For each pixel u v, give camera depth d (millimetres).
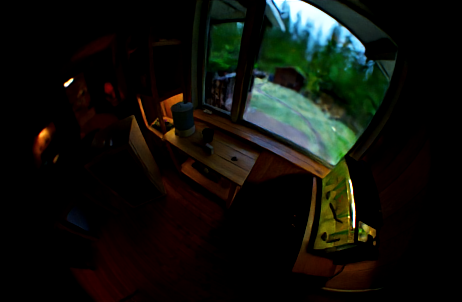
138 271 492
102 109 2318
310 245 399
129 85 1515
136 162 678
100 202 582
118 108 1730
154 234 851
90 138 1475
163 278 547
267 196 1351
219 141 909
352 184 344
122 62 1122
